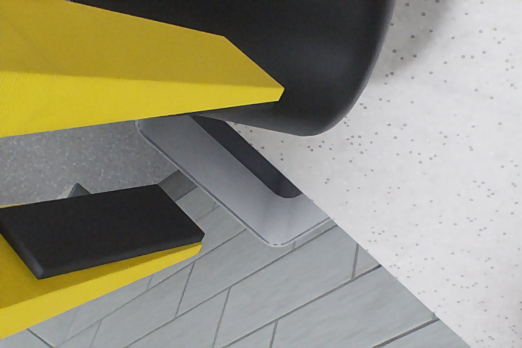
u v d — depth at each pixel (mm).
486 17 267
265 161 1001
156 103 107
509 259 327
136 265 131
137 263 131
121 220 134
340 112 215
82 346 1244
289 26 196
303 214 942
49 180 1530
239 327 935
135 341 1116
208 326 991
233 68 124
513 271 330
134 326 1151
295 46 198
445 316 352
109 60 102
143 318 1147
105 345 1182
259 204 955
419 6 269
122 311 1220
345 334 779
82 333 1279
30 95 90
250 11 194
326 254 901
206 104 116
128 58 106
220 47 129
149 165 1464
